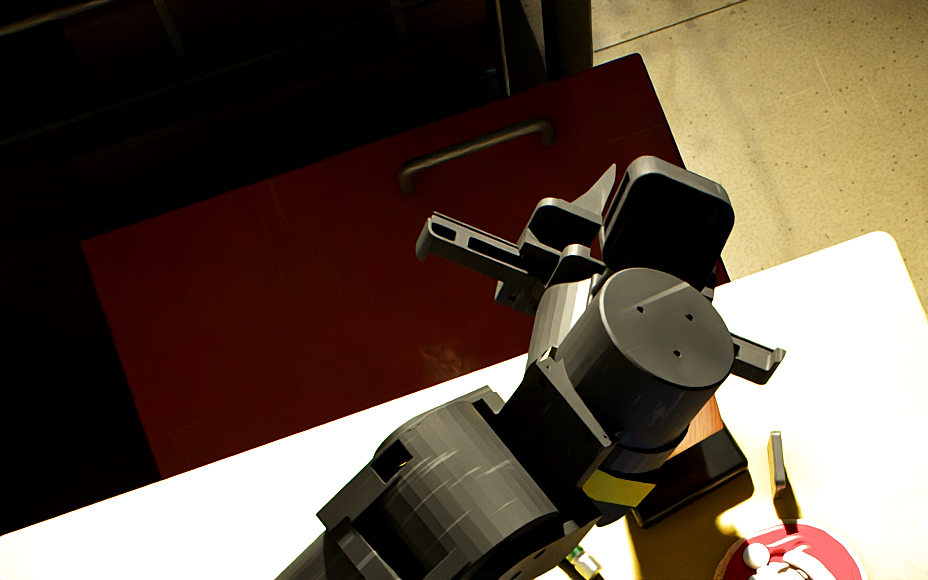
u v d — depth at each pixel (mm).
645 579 1478
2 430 2266
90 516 1485
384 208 1746
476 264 1053
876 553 1483
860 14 2368
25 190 2171
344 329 1725
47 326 2142
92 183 1974
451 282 1733
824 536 1472
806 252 2312
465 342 1723
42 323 2143
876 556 1482
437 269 1736
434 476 929
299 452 1495
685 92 2348
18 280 2152
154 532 1483
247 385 1715
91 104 2190
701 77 2352
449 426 937
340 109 2016
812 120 2342
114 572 1477
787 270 1525
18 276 2153
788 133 2339
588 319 942
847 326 1516
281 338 1723
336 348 1721
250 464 1493
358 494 939
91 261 1735
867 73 2354
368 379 1716
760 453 1497
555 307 1035
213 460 1702
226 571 1478
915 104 2347
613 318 933
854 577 1467
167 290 1730
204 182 2085
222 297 1730
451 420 939
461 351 1722
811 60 2357
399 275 1734
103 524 1484
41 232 2162
